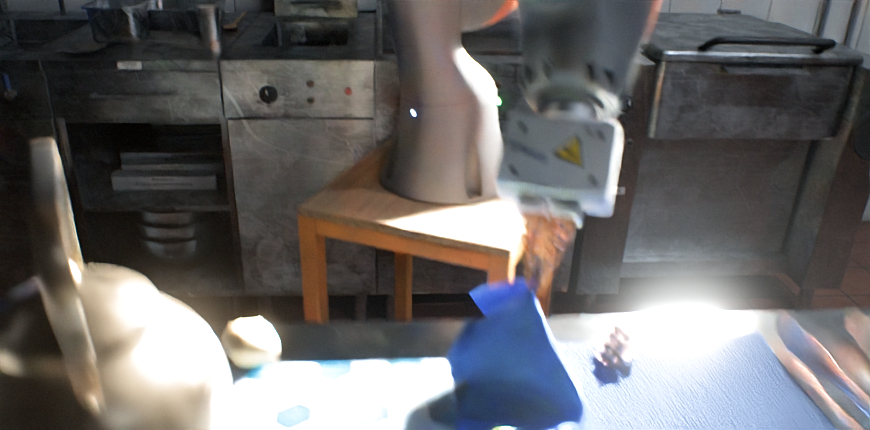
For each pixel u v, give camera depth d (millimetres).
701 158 2148
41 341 409
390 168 1255
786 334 700
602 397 623
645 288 2478
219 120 1858
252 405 600
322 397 613
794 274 2263
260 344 633
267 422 582
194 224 2111
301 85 1812
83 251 1994
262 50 1862
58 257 348
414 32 1093
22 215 1908
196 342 475
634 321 737
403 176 1206
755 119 1969
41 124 1802
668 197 2199
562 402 591
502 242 1069
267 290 2073
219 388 475
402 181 1208
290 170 1913
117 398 414
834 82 1937
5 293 2010
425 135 1173
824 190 2104
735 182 2194
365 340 694
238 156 1883
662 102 1926
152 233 2089
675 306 2375
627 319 740
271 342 641
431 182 1182
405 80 1167
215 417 467
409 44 1111
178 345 459
